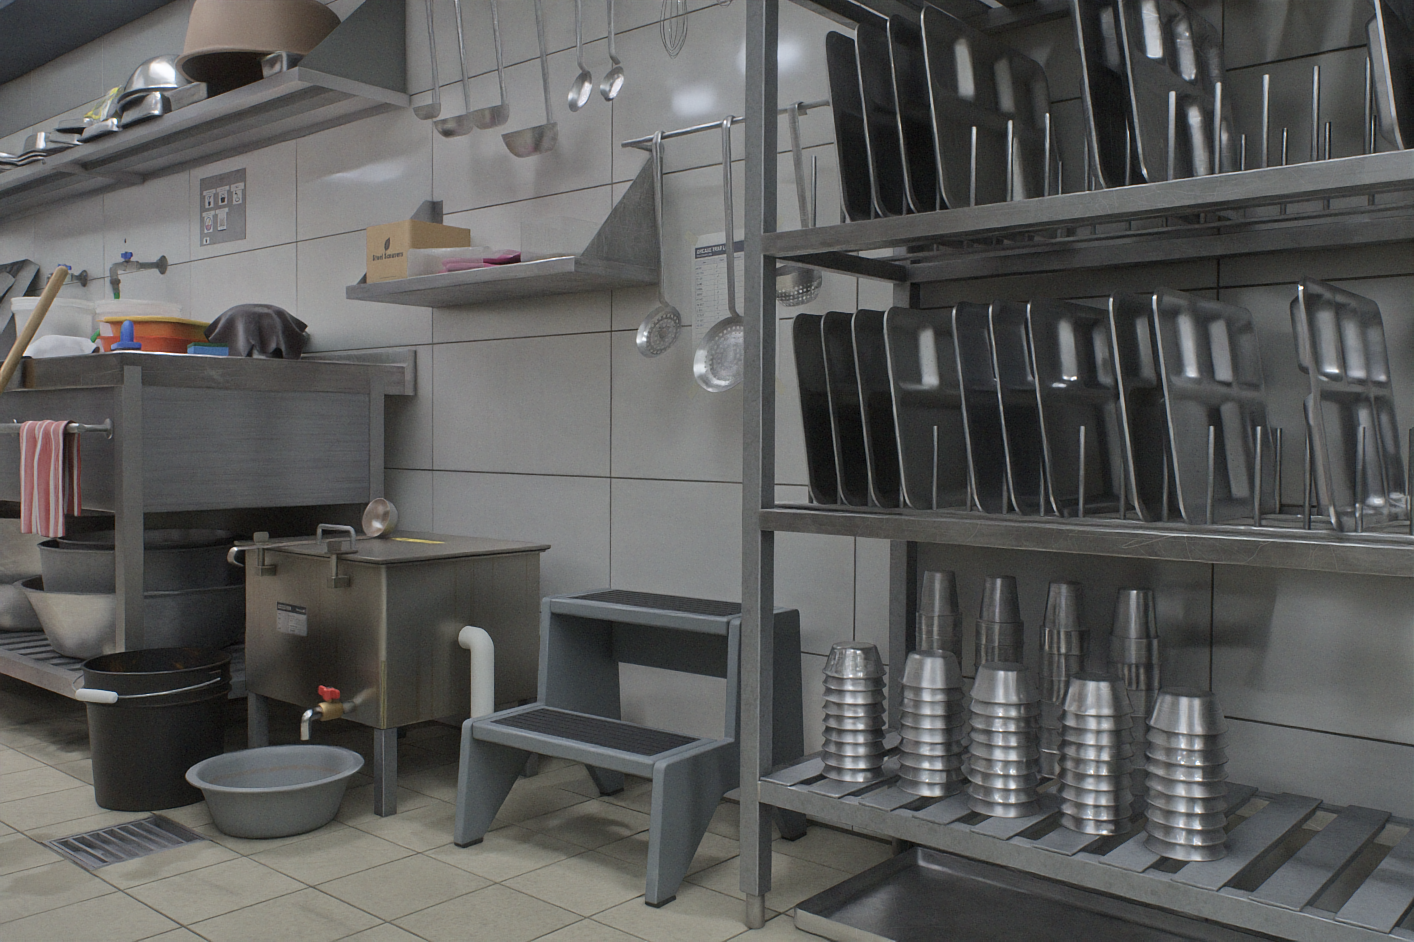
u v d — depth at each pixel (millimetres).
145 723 2189
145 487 2426
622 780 2350
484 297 2622
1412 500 1221
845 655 1670
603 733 1957
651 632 2253
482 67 2726
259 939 1657
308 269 3213
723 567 2286
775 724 2017
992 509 1511
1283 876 1315
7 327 4599
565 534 2572
